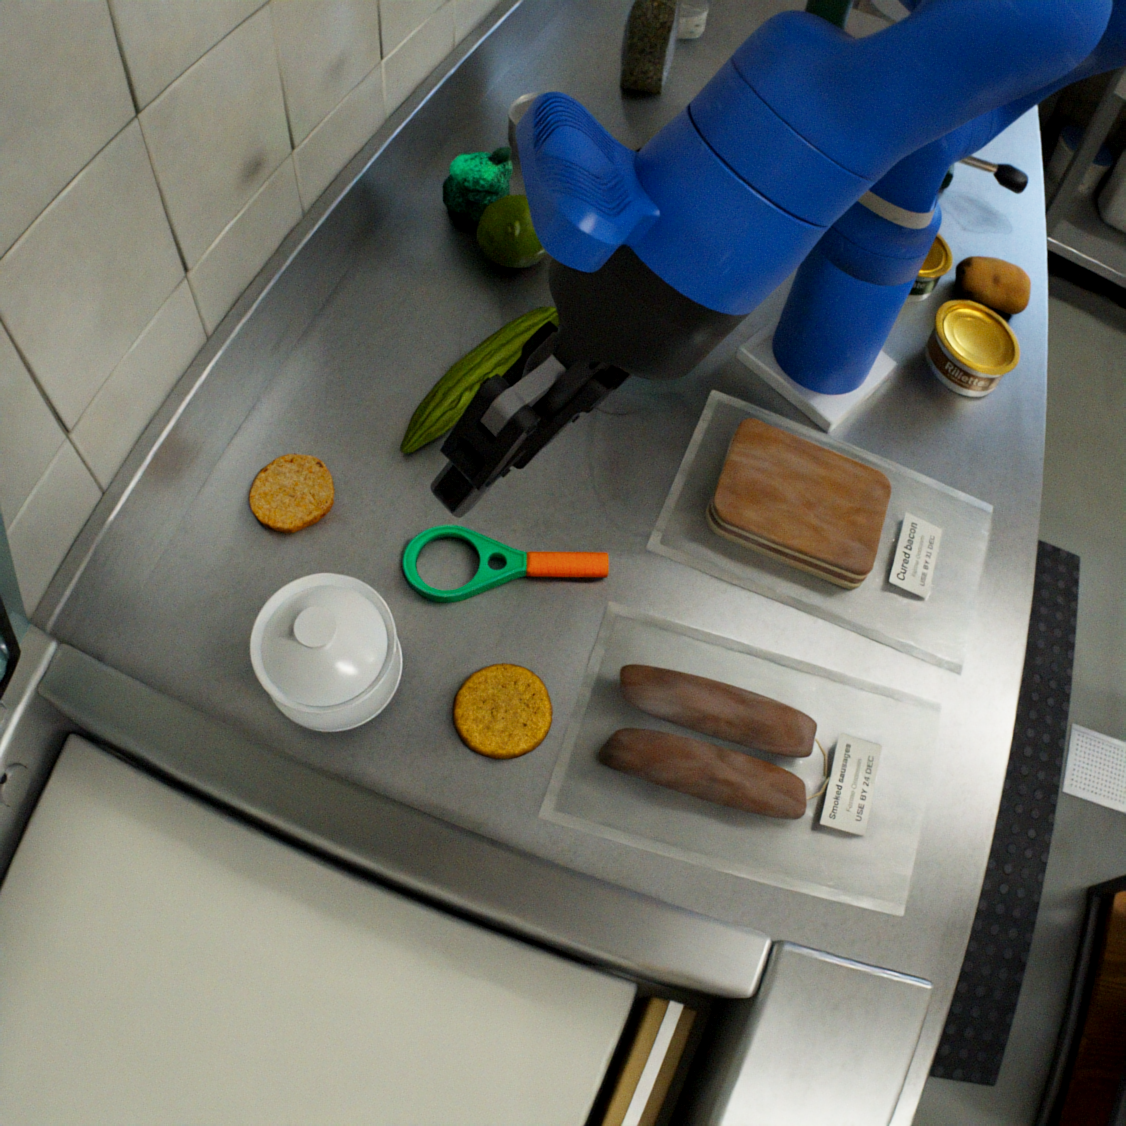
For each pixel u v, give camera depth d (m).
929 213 0.570
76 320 0.506
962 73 0.236
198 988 0.341
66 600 0.568
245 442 0.735
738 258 0.311
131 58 0.440
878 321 0.692
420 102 0.822
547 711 0.643
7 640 0.294
